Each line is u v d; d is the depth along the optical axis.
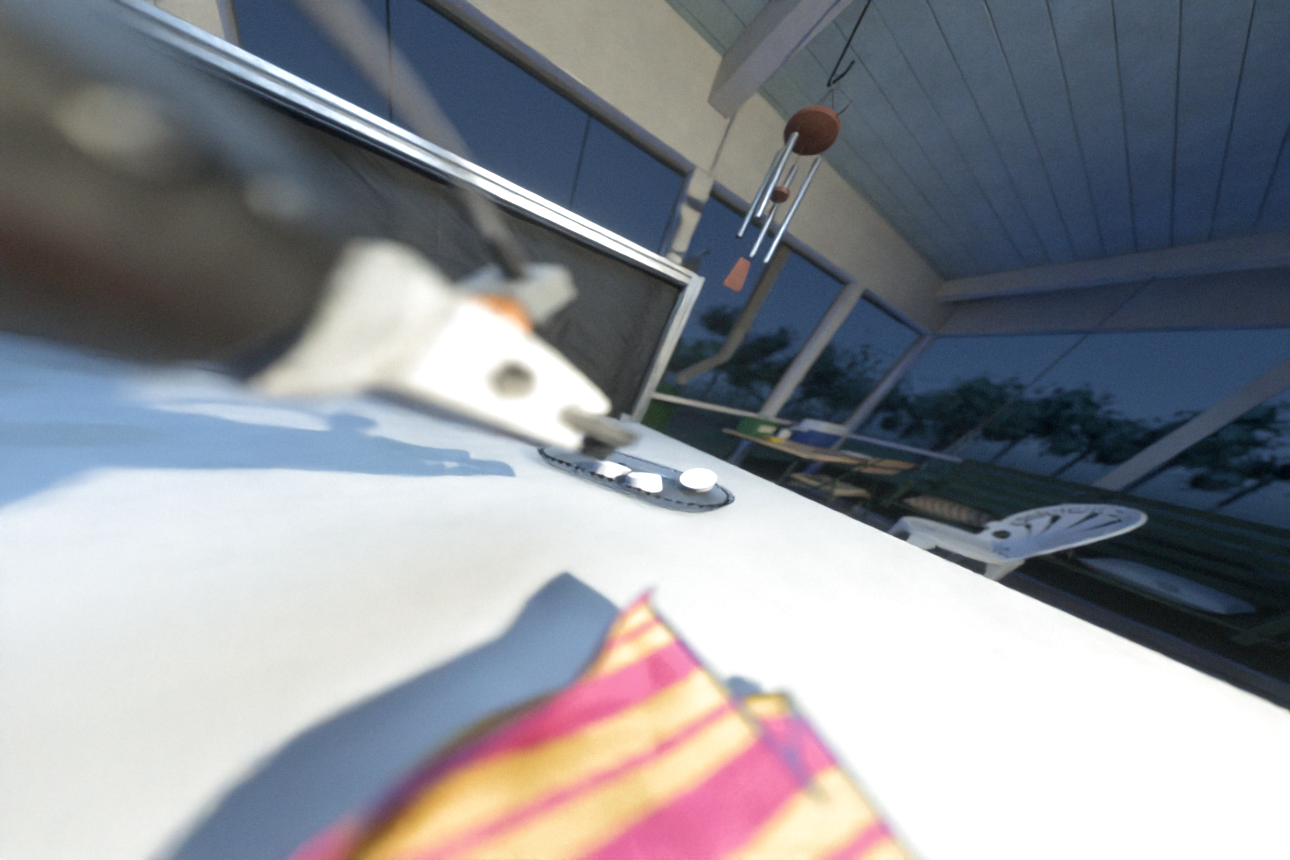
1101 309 1.645
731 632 0.185
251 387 0.083
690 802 0.098
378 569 0.175
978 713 0.165
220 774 0.088
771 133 1.127
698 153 1.088
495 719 0.103
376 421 0.451
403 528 0.216
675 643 0.154
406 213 0.587
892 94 0.959
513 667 0.136
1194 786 0.150
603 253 0.754
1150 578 1.169
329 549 0.182
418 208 0.591
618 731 0.116
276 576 0.156
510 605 0.170
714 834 0.091
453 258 0.658
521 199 0.610
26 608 0.118
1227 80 0.767
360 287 0.085
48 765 0.083
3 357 0.382
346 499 0.237
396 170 0.549
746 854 0.089
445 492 0.282
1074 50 0.773
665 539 0.283
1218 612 1.030
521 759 0.097
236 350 0.060
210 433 0.298
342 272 0.061
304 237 0.055
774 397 2.110
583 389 0.138
